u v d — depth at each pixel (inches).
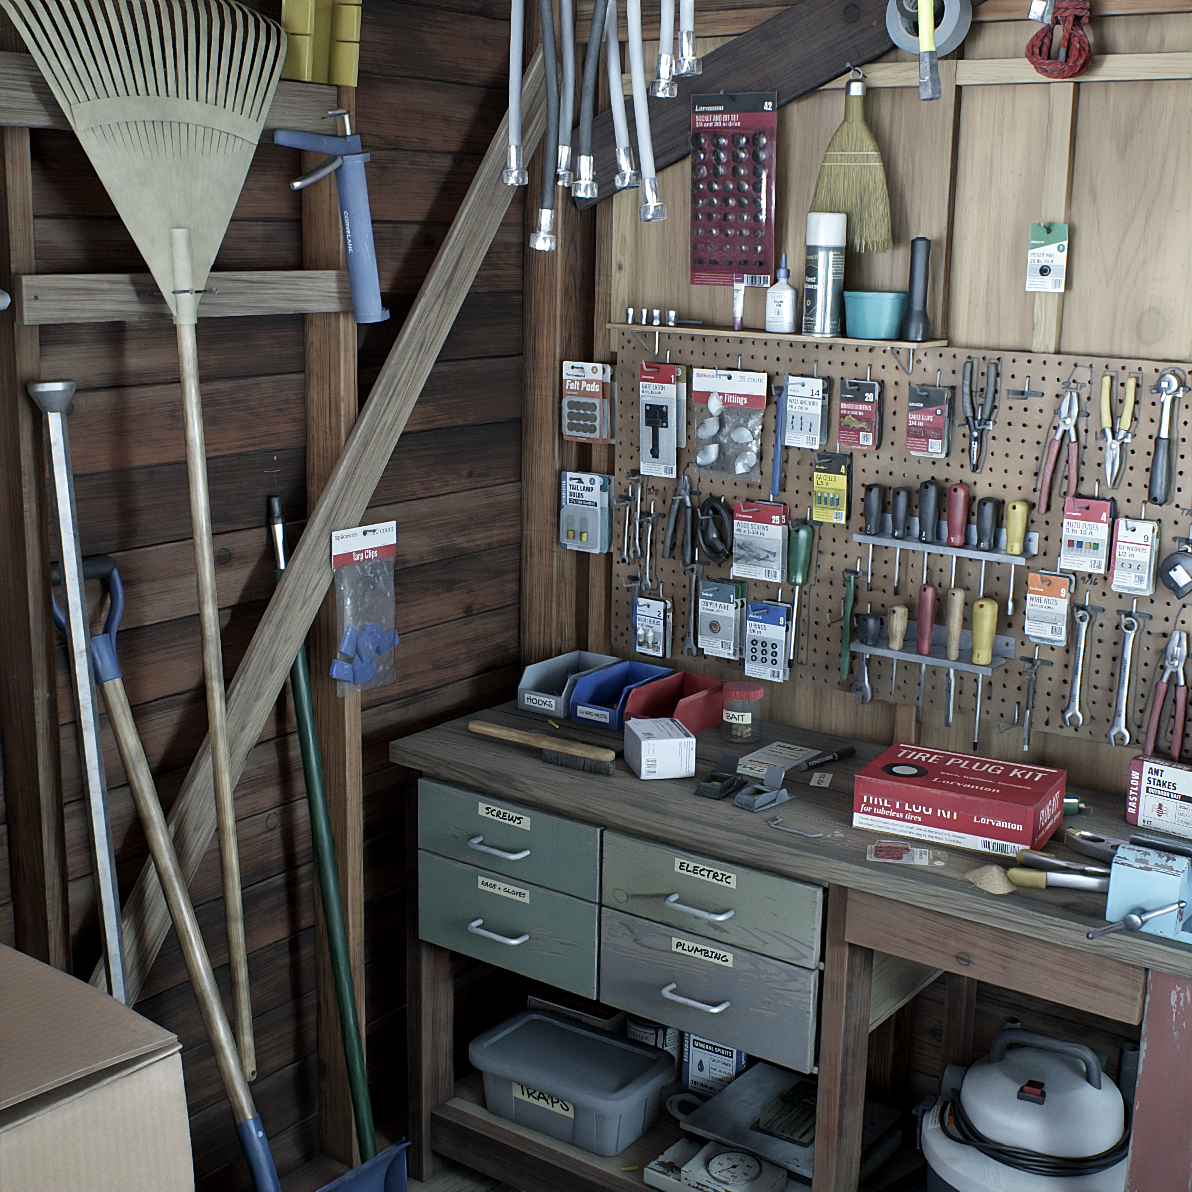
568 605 129.62
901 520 107.92
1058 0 95.31
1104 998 85.10
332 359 106.16
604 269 122.18
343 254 104.40
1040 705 106.29
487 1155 116.14
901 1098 121.52
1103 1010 85.24
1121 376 99.69
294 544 109.44
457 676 125.38
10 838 94.21
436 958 116.90
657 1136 116.21
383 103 110.18
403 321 114.82
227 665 106.31
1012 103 103.21
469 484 123.27
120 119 85.47
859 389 109.66
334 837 113.57
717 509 116.52
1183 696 99.68
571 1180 111.73
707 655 120.96
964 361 105.47
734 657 118.29
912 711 113.22
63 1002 44.02
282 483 107.90
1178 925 80.59
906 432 106.81
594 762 107.44
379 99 109.82
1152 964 82.80
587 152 80.34
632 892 102.48
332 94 99.61
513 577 129.24
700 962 100.25
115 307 90.01
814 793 103.85
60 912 93.86
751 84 111.29
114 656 94.54
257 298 98.17
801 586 115.32
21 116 82.74
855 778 97.30
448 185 116.52
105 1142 41.14
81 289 88.06
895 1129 114.71
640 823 100.64
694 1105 120.45
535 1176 113.69
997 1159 94.54
